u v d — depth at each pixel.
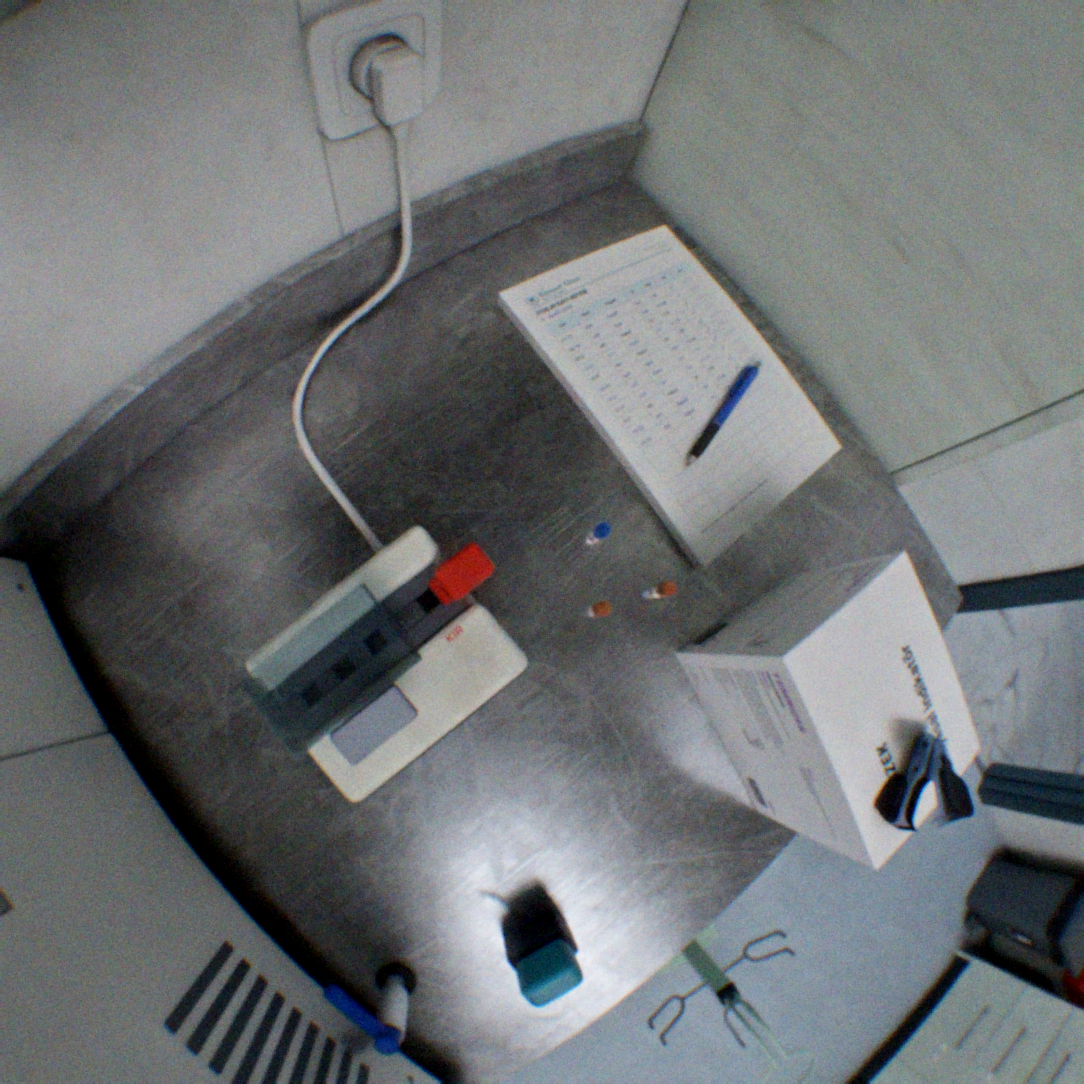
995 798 1.319
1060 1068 0.603
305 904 0.297
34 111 0.106
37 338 0.195
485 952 0.311
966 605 1.092
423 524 0.364
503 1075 0.287
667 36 0.304
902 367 0.372
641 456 0.387
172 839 0.262
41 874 0.149
